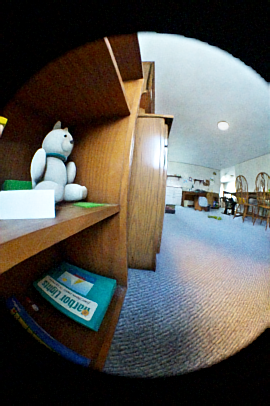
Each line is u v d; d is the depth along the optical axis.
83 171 0.251
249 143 1.415
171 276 0.424
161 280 0.398
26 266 0.105
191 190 4.433
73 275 0.224
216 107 0.926
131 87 0.205
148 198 0.435
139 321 0.174
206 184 4.722
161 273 0.451
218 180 4.648
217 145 2.311
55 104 0.090
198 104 1.039
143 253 0.464
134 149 0.416
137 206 0.442
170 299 0.277
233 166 3.412
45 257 0.201
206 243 0.792
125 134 0.233
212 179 4.670
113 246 0.268
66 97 0.087
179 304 0.245
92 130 0.236
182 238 0.933
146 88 0.366
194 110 1.242
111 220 0.260
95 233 0.268
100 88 0.101
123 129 0.232
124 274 0.273
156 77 0.610
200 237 0.944
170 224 1.437
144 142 0.410
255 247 0.517
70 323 0.070
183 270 0.466
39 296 0.087
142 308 0.235
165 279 0.404
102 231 0.265
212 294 0.255
